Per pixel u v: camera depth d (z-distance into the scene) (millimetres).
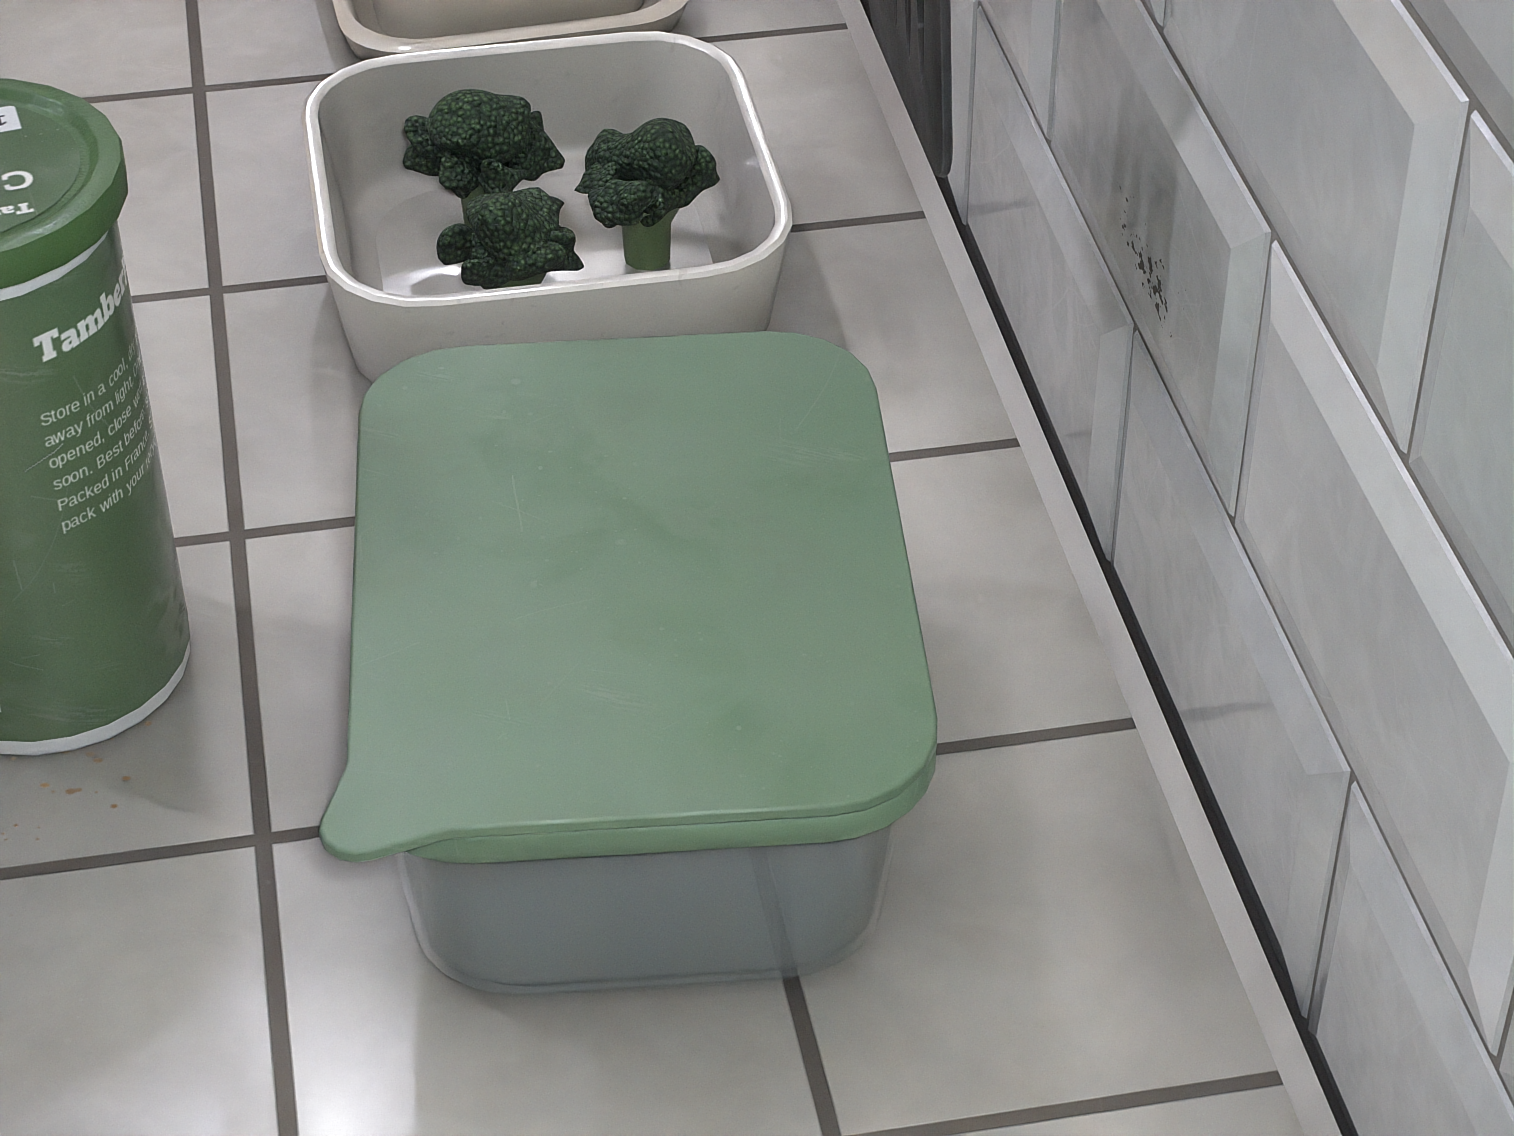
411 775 590
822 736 598
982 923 647
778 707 605
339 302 769
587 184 808
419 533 647
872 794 586
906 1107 609
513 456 667
